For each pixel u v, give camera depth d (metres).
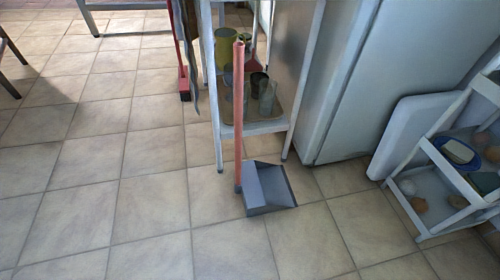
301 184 0.991
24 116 1.132
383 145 0.899
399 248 0.843
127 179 0.948
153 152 1.045
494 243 0.855
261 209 0.856
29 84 1.288
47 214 0.834
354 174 1.043
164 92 1.322
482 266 0.823
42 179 0.921
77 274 0.722
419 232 0.887
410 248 0.845
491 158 0.737
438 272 0.799
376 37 0.600
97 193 0.899
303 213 0.906
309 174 1.027
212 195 0.930
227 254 0.790
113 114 1.182
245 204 0.858
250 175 0.916
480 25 0.659
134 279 0.723
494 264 0.830
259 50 1.705
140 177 0.958
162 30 1.811
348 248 0.831
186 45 0.596
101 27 1.778
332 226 0.880
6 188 0.887
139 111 1.209
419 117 0.817
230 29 1.016
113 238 0.797
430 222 0.860
